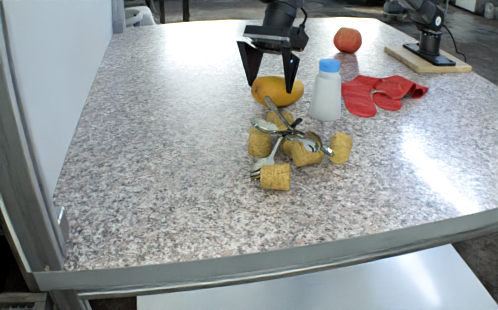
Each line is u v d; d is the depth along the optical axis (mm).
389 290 1047
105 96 880
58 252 432
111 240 488
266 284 1078
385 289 1051
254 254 480
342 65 1069
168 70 1021
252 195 575
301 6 779
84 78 859
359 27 1467
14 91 353
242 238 499
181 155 666
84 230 502
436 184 597
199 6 5572
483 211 539
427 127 764
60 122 640
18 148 356
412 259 1146
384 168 636
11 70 342
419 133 741
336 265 536
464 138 727
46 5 573
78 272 443
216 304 1016
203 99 861
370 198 569
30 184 376
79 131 737
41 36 549
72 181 596
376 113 813
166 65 1056
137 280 465
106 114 800
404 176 617
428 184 597
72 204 547
